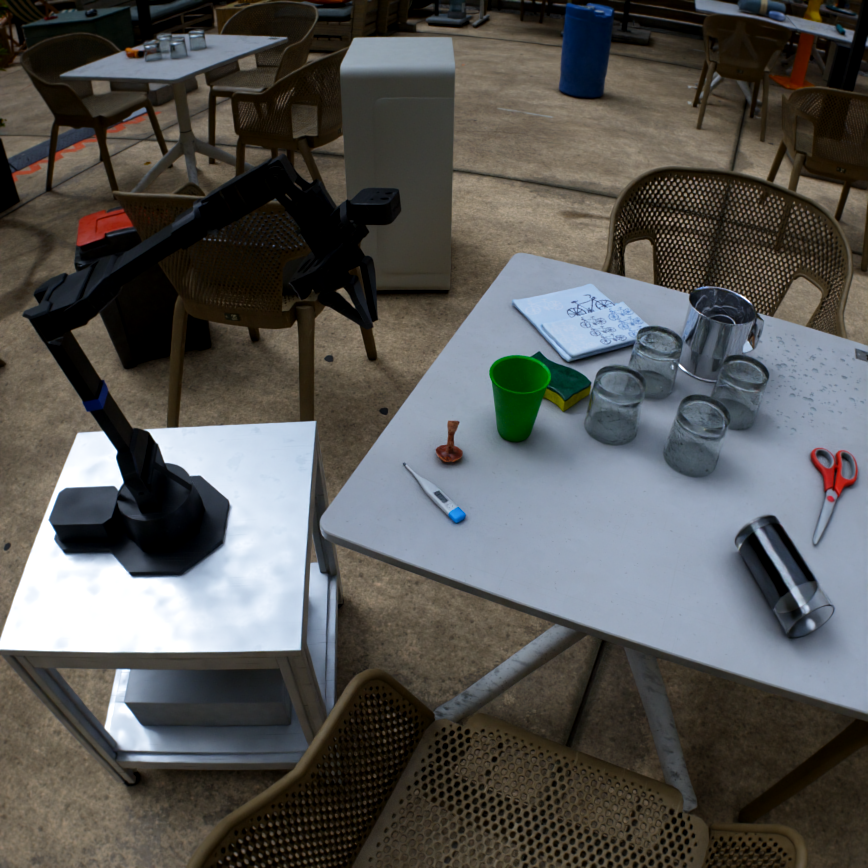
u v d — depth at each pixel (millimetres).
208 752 1217
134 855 1181
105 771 1303
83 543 1046
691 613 791
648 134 4246
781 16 4330
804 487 944
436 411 1043
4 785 1248
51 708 1032
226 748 1225
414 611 1645
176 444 1232
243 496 1146
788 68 6095
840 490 926
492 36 6387
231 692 1208
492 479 944
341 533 869
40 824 1199
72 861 1154
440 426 1019
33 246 3014
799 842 667
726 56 4139
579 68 4627
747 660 743
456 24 6660
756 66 4129
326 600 1485
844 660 738
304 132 2794
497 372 969
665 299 1301
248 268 1615
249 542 1076
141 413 2137
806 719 1430
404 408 1046
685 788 1261
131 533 1031
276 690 1217
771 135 4480
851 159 2988
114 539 1055
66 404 2163
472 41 6169
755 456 989
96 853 1173
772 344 1206
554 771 930
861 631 766
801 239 1619
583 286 1299
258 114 2675
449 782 925
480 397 1069
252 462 1205
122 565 1024
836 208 3572
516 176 3585
